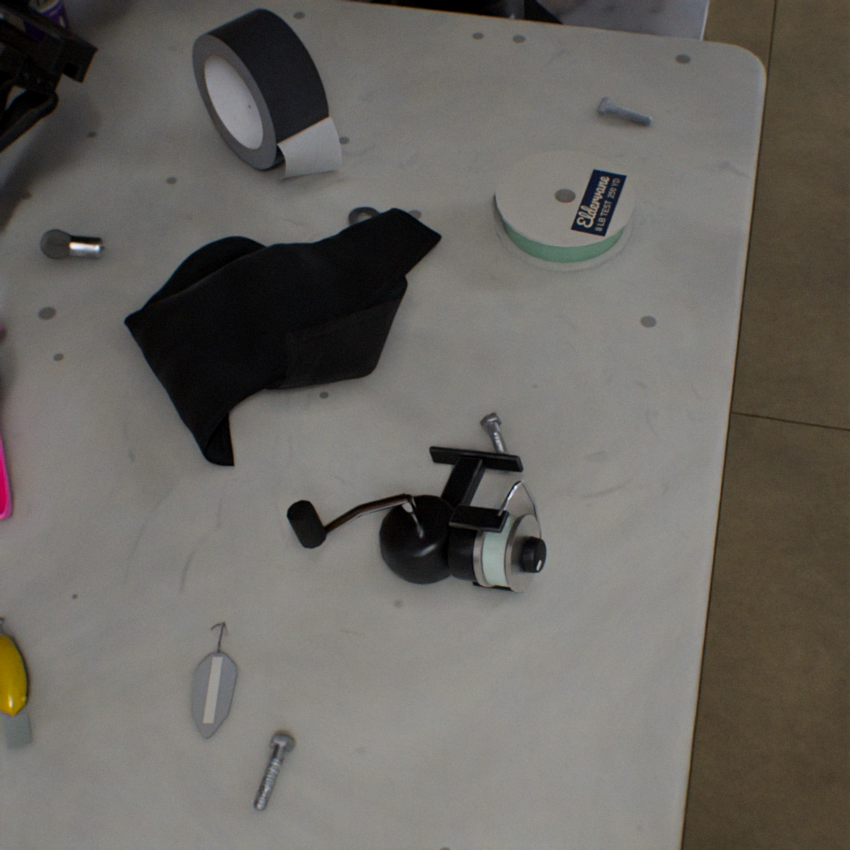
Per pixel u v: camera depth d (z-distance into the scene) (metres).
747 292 2.084
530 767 0.825
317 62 1.239
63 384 1.015
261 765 0.829
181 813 0.812
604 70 1.224
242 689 0.861
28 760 0.834
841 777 1.611
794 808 1.589
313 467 0.964
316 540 0.850
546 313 1.048
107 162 1.163
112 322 1.052
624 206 1.077
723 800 1.597
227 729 0.844
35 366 1.026
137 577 0.912
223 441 0.977
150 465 0.968
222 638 0.883
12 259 1.095
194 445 0.978
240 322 1.015
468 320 1.045
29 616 0.896
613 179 1.095
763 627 1.734
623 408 0.991
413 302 1.058
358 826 0.805
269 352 1.004
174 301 1.016
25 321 1.054
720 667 1.701
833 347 2.014
